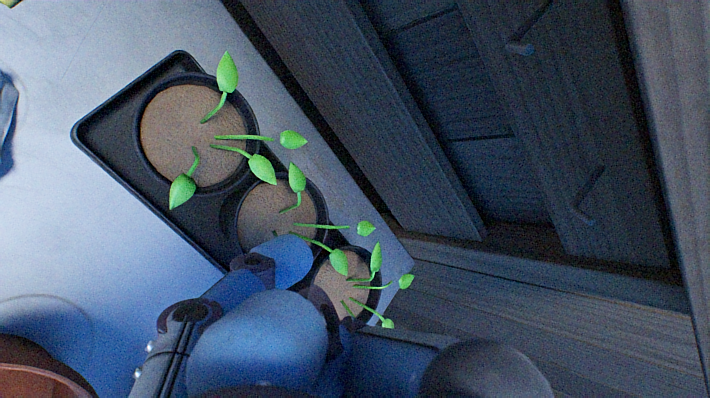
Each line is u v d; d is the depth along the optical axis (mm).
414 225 568
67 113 333
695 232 137
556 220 384
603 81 258
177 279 395
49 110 325
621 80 251
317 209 403
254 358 57
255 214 353
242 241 350
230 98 341
